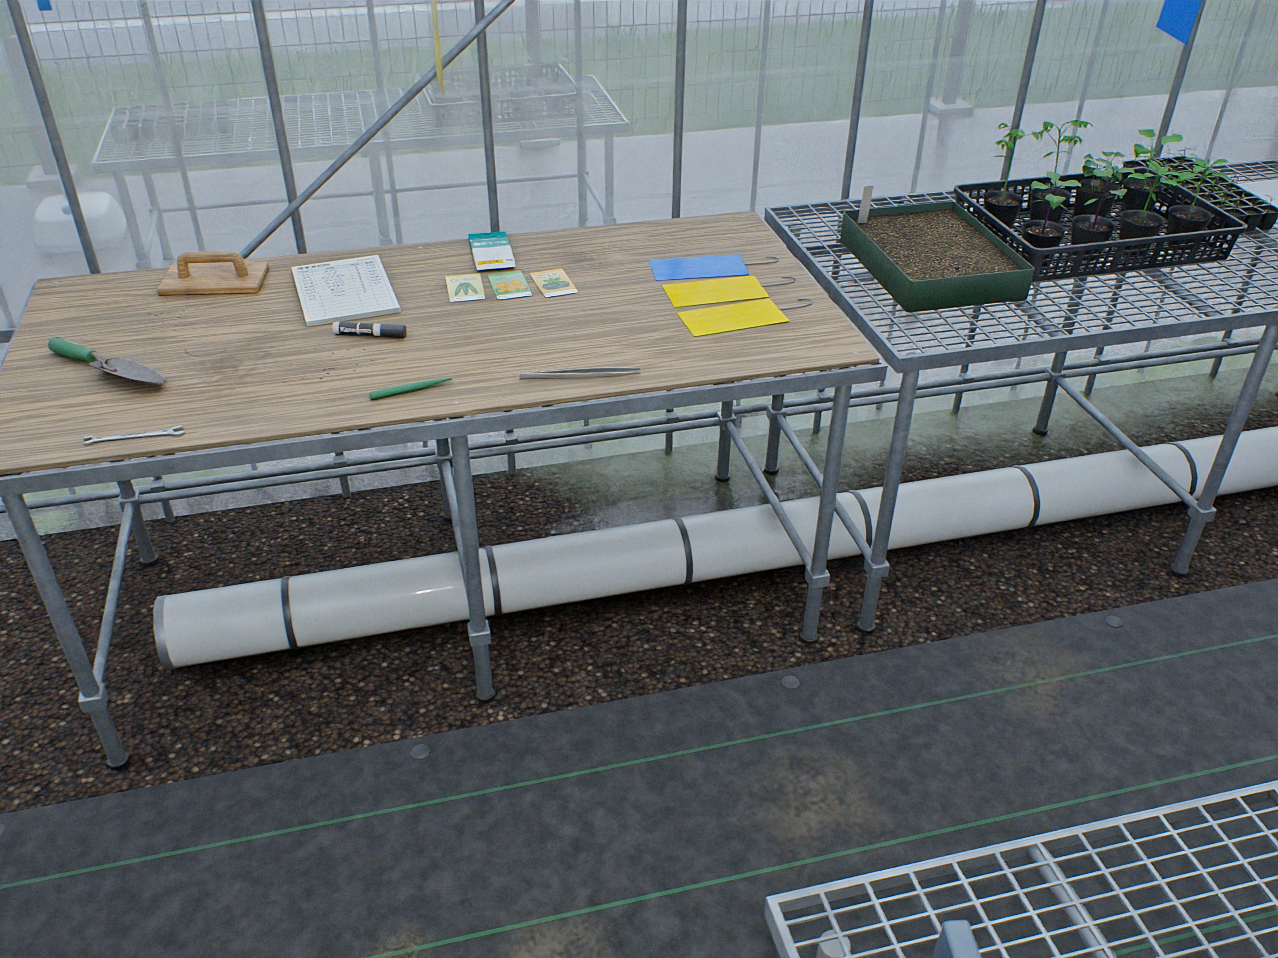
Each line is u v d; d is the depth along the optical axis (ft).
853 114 8.781
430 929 6.359
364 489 9.768
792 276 7.693
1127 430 10.613
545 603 8.319
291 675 7.961
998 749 7.450
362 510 9.524
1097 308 12.647
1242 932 6.379
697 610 8.540
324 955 6.226
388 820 6.958
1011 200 8.243
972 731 7.575
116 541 9.165
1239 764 7.360
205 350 6.806
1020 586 8.790
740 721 7.633
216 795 7.103
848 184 9.114
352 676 7.957
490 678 7.682
